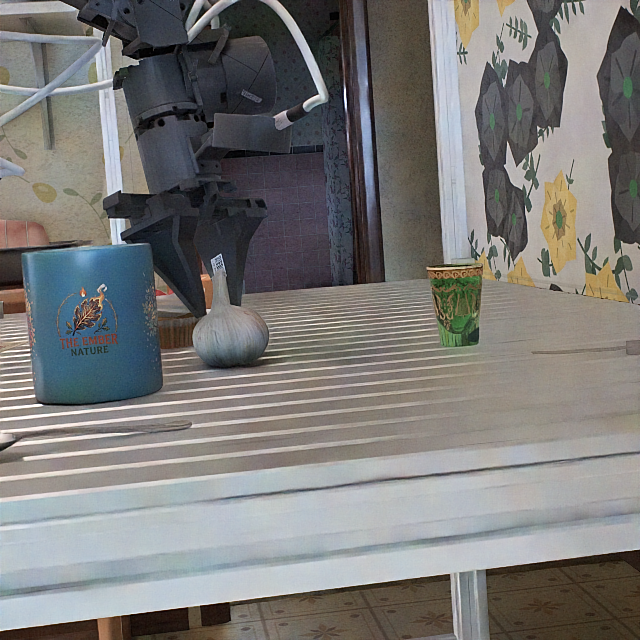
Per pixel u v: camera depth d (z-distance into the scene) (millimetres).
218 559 557
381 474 551
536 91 1357
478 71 1557
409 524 563
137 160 2377
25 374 944
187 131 903
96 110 2358
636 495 581
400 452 558
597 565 2674
